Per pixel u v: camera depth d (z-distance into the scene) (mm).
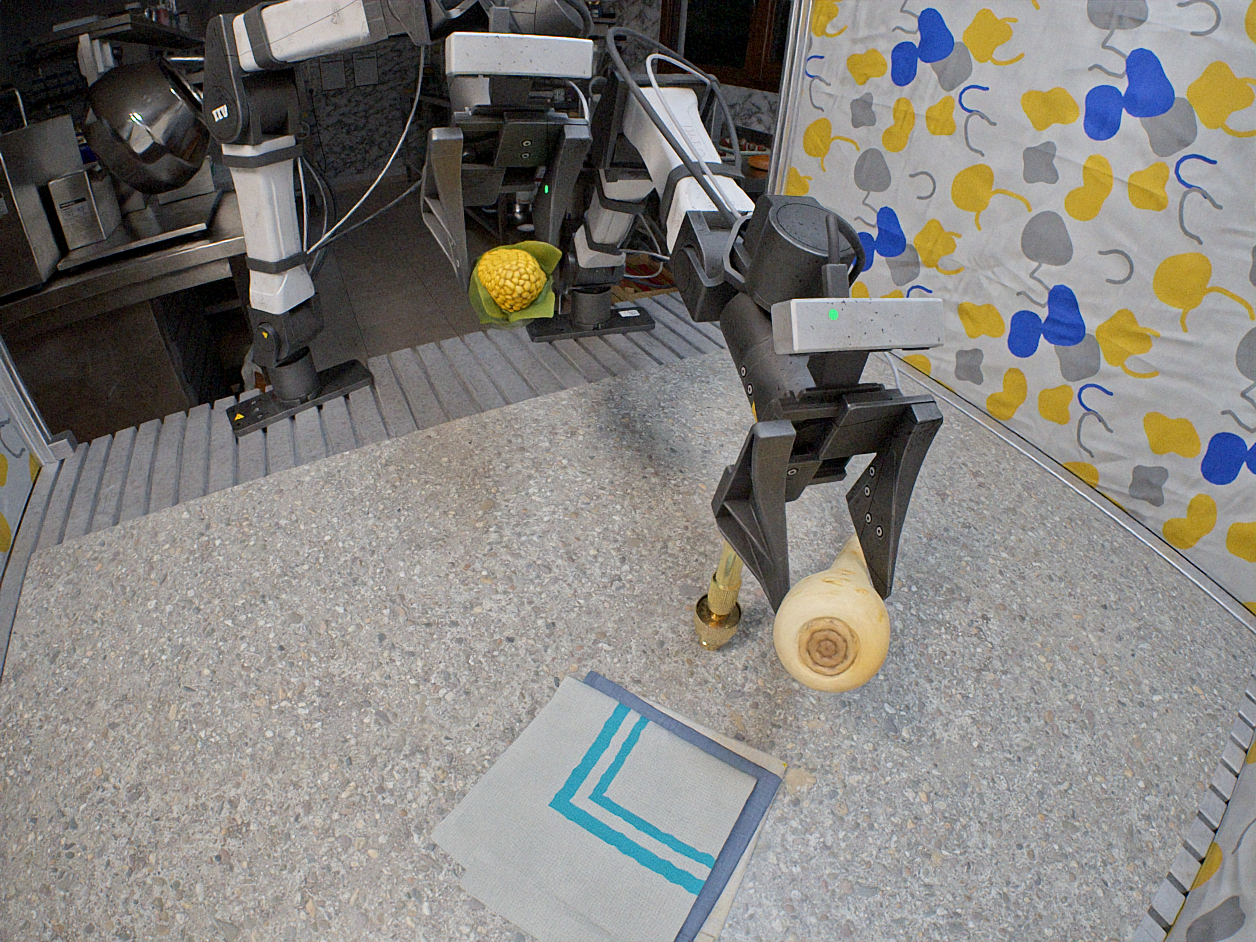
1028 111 584
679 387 773
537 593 496
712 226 429
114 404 1101
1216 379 489
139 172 939
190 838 293
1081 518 609
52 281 885
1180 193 464
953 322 794
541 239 433
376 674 419
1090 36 478
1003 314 718
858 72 775
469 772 366
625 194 623
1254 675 423
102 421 1101
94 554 469
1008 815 344
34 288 853
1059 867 308
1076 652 458
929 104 699
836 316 260
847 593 264
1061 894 292
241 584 469
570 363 827
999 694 427
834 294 268
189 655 404
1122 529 596
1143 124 471
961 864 319
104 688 363
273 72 466
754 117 2112
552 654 449
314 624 447
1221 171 416
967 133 669
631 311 935
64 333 951
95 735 331
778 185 978
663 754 372
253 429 649
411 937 275
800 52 837
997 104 615
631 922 288
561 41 308
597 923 287
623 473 629
